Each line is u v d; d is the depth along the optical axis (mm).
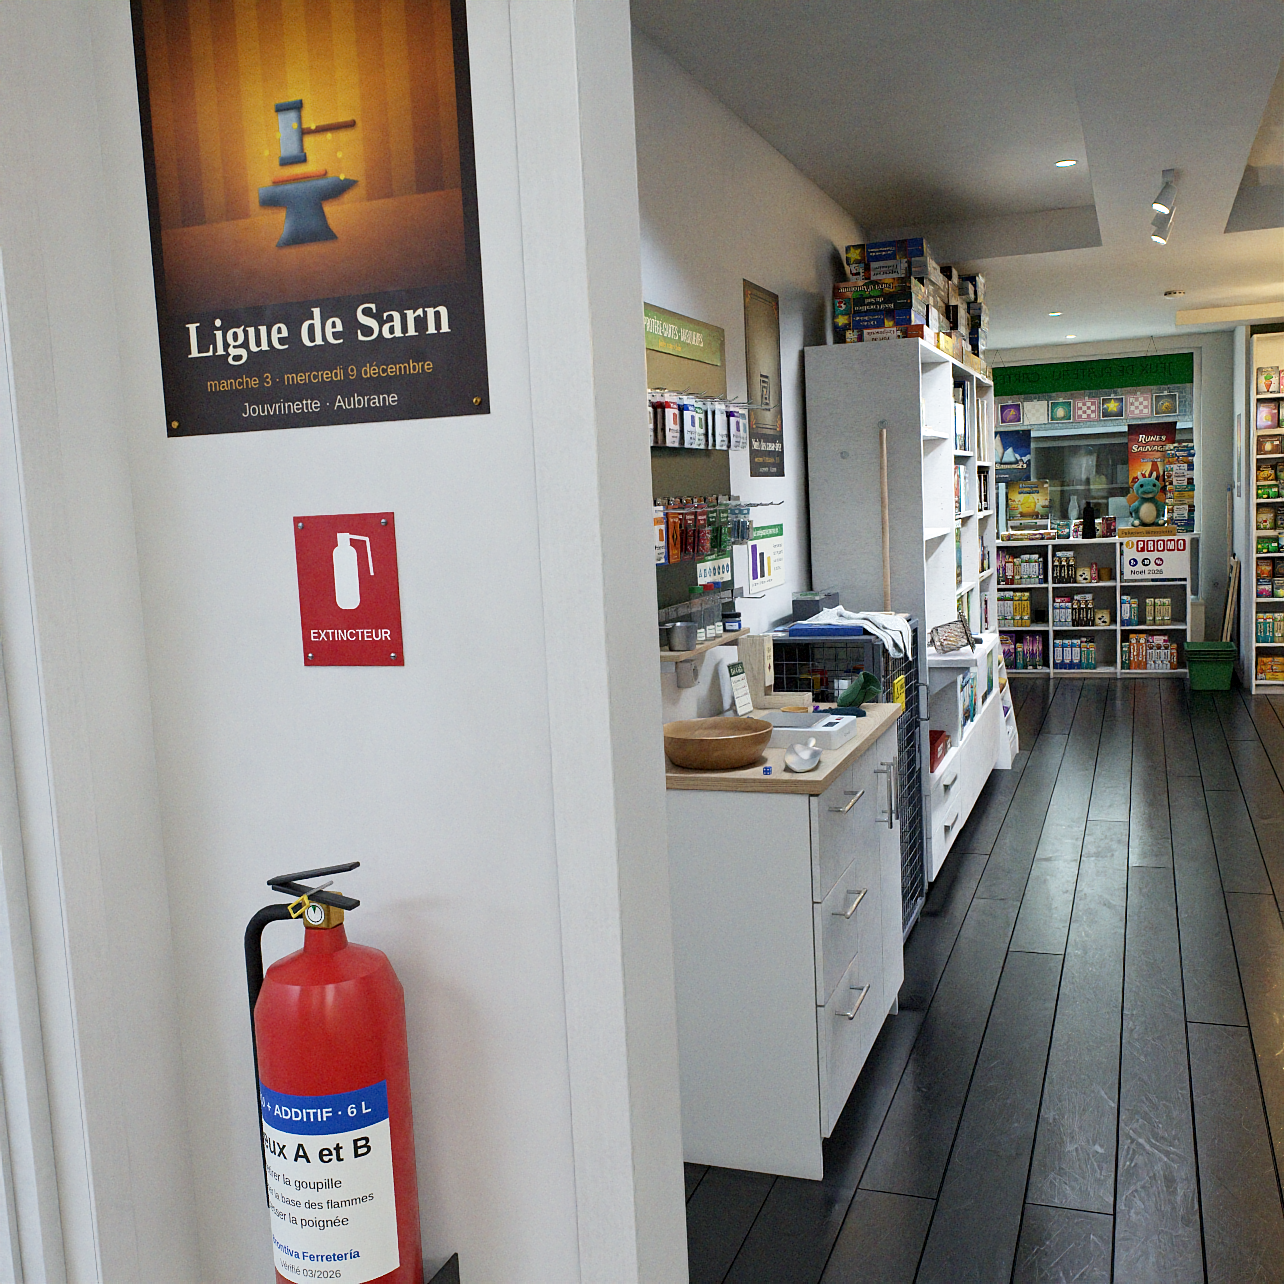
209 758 1583
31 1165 1490
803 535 4689
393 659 1472
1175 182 4361
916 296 4693
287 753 1542
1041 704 8918
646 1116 1483
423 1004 1519
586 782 1404
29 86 1434
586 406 1353
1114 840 5517
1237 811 5889
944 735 5133
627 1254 1456
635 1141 1451
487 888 1471
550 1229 1495
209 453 1530
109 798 1539
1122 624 9874
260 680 1543
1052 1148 3009
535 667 1417
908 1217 2755
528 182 1346
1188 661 9172
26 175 1421
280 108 1442
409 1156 1452
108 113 1522
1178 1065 3400
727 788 2870
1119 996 3867
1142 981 3973
